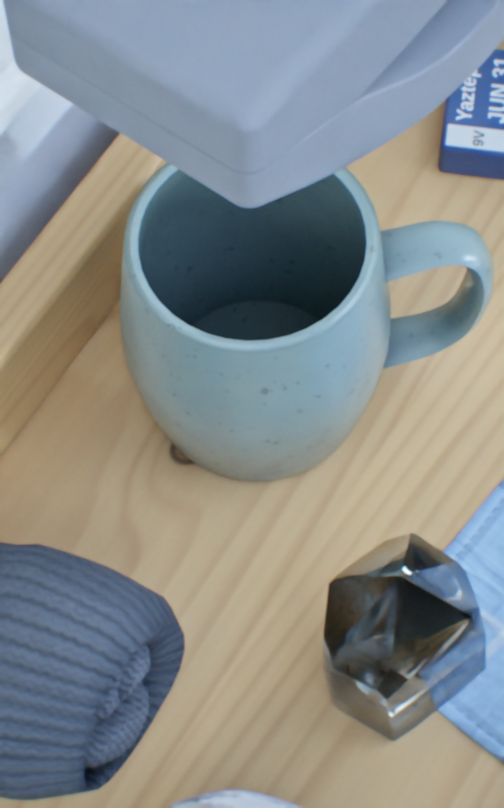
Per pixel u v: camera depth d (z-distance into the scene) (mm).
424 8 374
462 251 600
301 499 654
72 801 609
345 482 656
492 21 406
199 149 377
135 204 595
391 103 392
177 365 588
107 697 568
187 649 631
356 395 613
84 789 573
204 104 363
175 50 365
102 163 655
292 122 369
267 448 615
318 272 662
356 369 601
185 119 371
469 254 601
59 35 377
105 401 671
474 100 703
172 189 609
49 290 634
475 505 651
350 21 358
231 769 613
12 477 659
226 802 574
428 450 661
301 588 639
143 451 663
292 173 384
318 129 378
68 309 649
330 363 588
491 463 658
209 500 654
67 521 652
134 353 608
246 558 645
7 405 643
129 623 571
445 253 599
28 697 561
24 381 646
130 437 665
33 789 569
